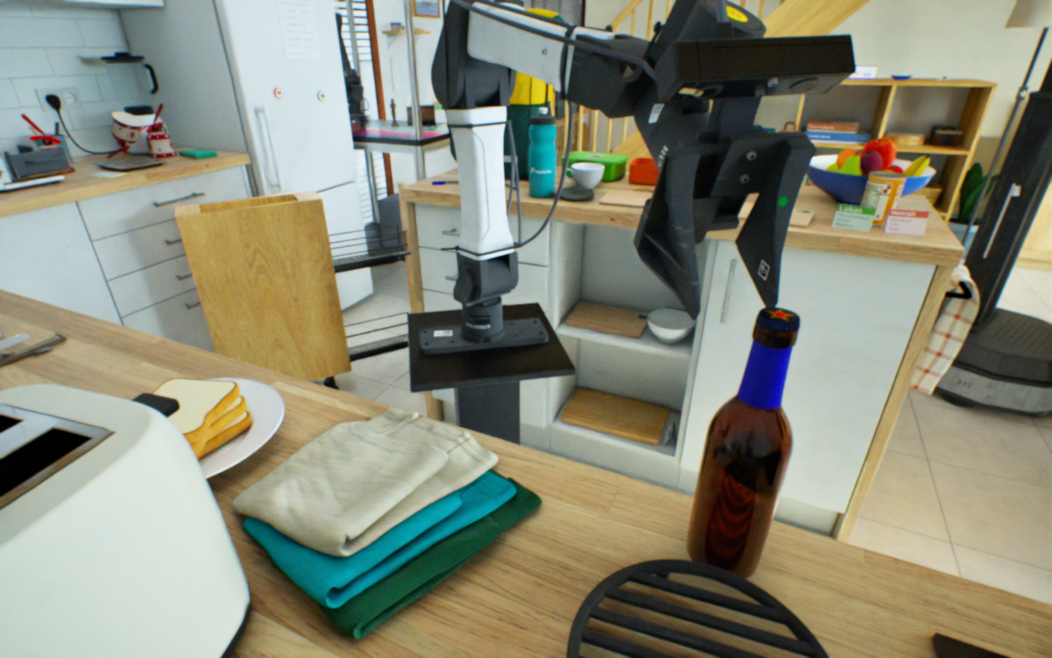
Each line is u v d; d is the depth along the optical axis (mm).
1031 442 1991
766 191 417
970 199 3516
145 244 2019
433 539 462
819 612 420
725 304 1354
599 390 1998
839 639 401
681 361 1806
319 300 2100
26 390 361
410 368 796
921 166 1262
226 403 606
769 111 4065
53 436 324
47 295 1770
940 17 3453
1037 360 2010
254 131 2260
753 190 428
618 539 484
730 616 418
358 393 2320
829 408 1396
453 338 855
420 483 519
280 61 2307
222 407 599
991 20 3360
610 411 1870
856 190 1329
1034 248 3421
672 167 379
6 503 269
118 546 295
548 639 403
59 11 2124
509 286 805
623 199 1473
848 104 3466
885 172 1270
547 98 1645
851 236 1198
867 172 1366
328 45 2521
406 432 601
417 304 1857
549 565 461
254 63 2200
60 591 268
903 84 2976
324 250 2033
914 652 392
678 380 1840
